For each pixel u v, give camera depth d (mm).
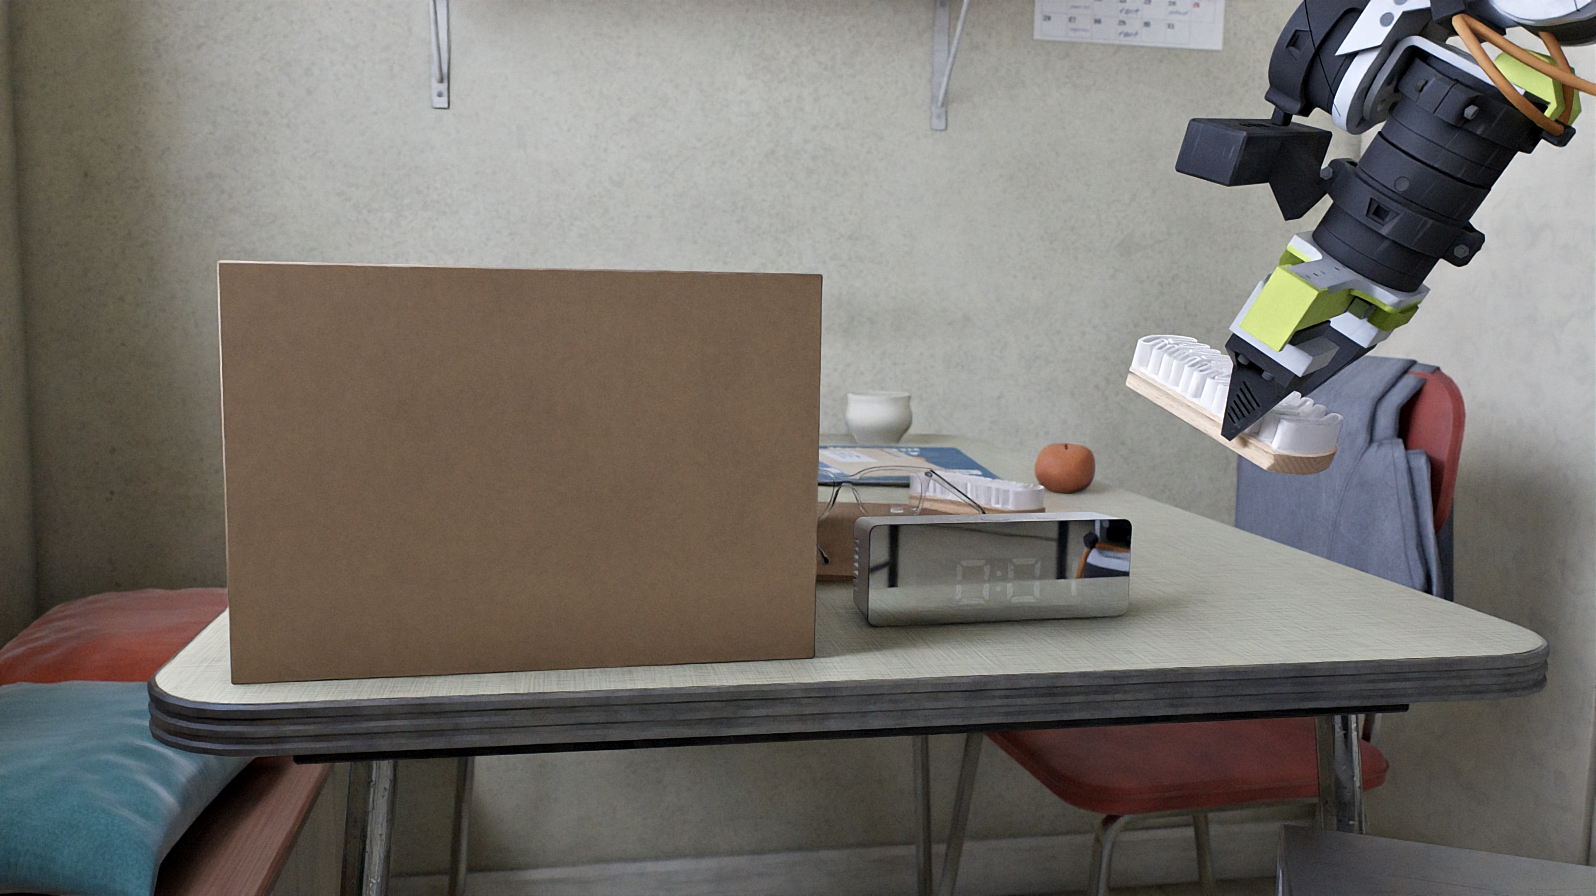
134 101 1594
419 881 1763
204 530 1669
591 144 1703
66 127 1583
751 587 617
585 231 1714
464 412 578
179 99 1603
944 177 1797
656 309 592
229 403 555
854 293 1792
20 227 1587
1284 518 1517
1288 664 635
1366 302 590
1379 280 581
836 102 1756
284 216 1642
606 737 572
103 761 1001
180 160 1612
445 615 586
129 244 1612
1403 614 743
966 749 1597
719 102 1727
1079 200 1838
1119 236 1855
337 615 576
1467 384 1672
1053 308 1849
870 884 1885
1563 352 1510
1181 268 1879
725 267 1755
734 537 612
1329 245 591
